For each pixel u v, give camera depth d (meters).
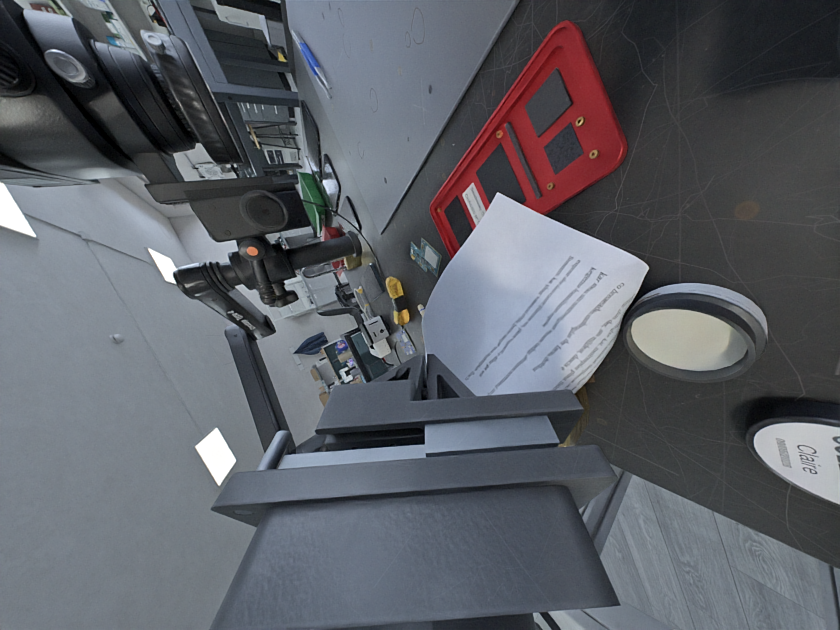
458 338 0.157
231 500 0.052
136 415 1.974
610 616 0.266
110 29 2.081
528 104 0.119
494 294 0.156
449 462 0.056
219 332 4.330
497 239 0.153
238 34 2.452
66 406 1.534
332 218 0.592
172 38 0.173
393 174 0.256
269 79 2.482
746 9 0.066
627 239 0.111
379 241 0.384
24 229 1.782
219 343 4.109
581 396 0.161
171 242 4.195
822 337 0.078
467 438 0.062
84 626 1.171
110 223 2.834
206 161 3.710
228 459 2.795
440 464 0.055
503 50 0.121
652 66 0.084
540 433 0.062
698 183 0.086
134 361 2.215
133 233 3.197
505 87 0.128
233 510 0.054
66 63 0.136
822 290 0.075
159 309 2.952
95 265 2.313
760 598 0.759
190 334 3.361
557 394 0.070
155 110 0.177
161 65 0.166
